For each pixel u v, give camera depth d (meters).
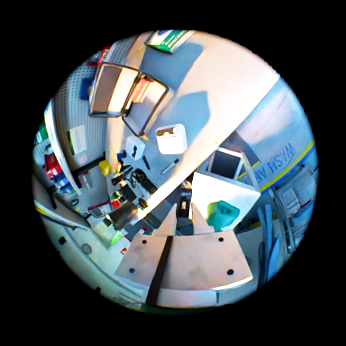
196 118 0.291
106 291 0.708
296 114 0.335
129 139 0.433
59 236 0.907
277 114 0.521
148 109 0.343
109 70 0.151
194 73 0.206
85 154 0.603
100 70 0.131
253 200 0.399
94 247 1.455
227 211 0.463
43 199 0.213
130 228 2.361
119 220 0.715
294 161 0.573
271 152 0.755
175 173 0.452
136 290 1.149
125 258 0.070
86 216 1.205
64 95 0.157
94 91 0.190
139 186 0.685
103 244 1.683
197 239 0.094
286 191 0.641
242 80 0.151
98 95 0.215
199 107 0.267
